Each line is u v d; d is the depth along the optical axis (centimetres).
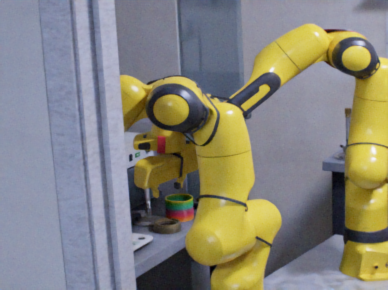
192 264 308.5
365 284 257.8
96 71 157.8
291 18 372.8
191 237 202.5
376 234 259.5
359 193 261.0
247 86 242.9
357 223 259.9
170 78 203.5
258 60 247.1
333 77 371.7
